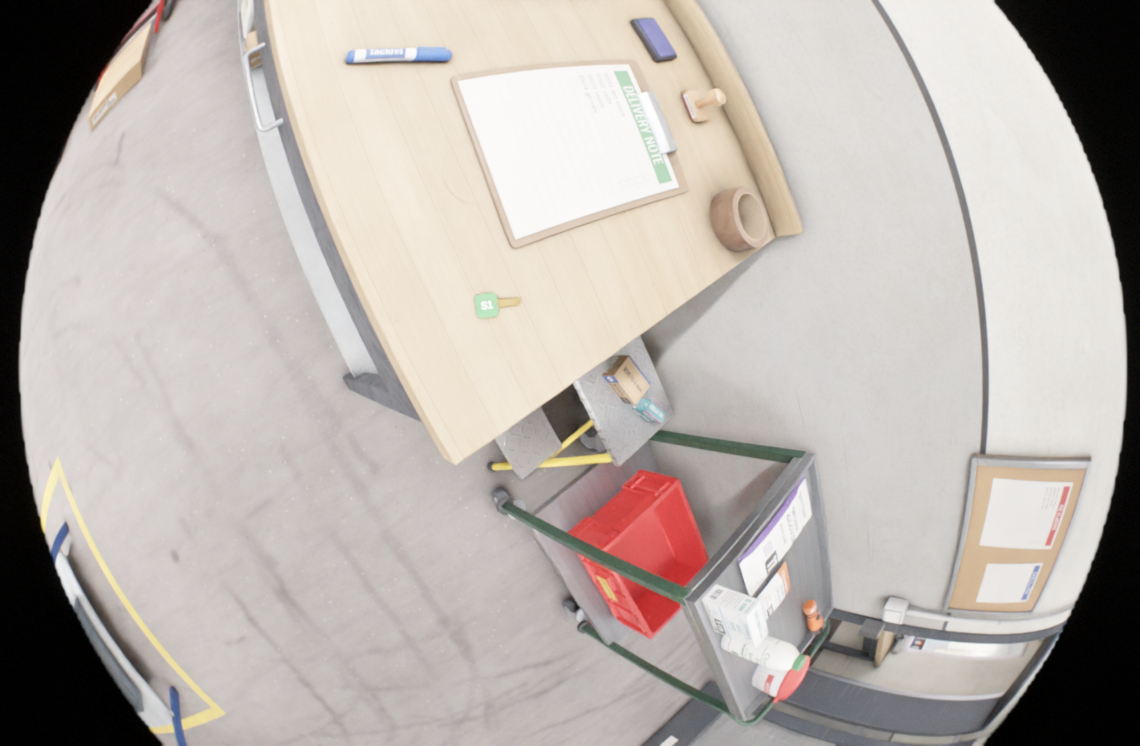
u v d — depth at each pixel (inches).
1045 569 17.95
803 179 29.96
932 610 34.84
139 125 28.54
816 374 37.85
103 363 30.26
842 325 33.55
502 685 60.21
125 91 22.63
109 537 28.12
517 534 61.84
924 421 30.35
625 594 48.06
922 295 26.45
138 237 32.77
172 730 21.17
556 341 23.04
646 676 76.29
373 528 51.33
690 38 28.31
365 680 48.84
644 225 25.95
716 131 29.69
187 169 36.07
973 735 22.04
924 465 31.70
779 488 36.79
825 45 22.01
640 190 25.48
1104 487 8.40
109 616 22.72
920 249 24.99
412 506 54.12
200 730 28.10
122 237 30.91
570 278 23.40
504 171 21.05
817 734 58.29
